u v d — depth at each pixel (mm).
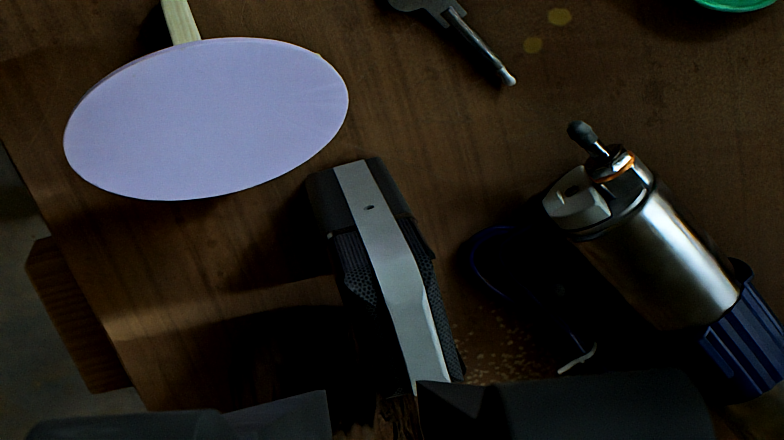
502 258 389
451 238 399
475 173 378
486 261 405
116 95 314
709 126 351
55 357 1326
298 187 390
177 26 330
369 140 373
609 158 335
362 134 372
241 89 310
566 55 339
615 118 354
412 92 357
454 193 385
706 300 349
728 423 400
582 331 406
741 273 359
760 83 334
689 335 361
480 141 368
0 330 1302
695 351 366
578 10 326
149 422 102
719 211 376
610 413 86
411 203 390
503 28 335
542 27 333
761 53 325
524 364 440
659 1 318
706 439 83
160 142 325
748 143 353
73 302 458
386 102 361
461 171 378
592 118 356
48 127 380
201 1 340
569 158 369
